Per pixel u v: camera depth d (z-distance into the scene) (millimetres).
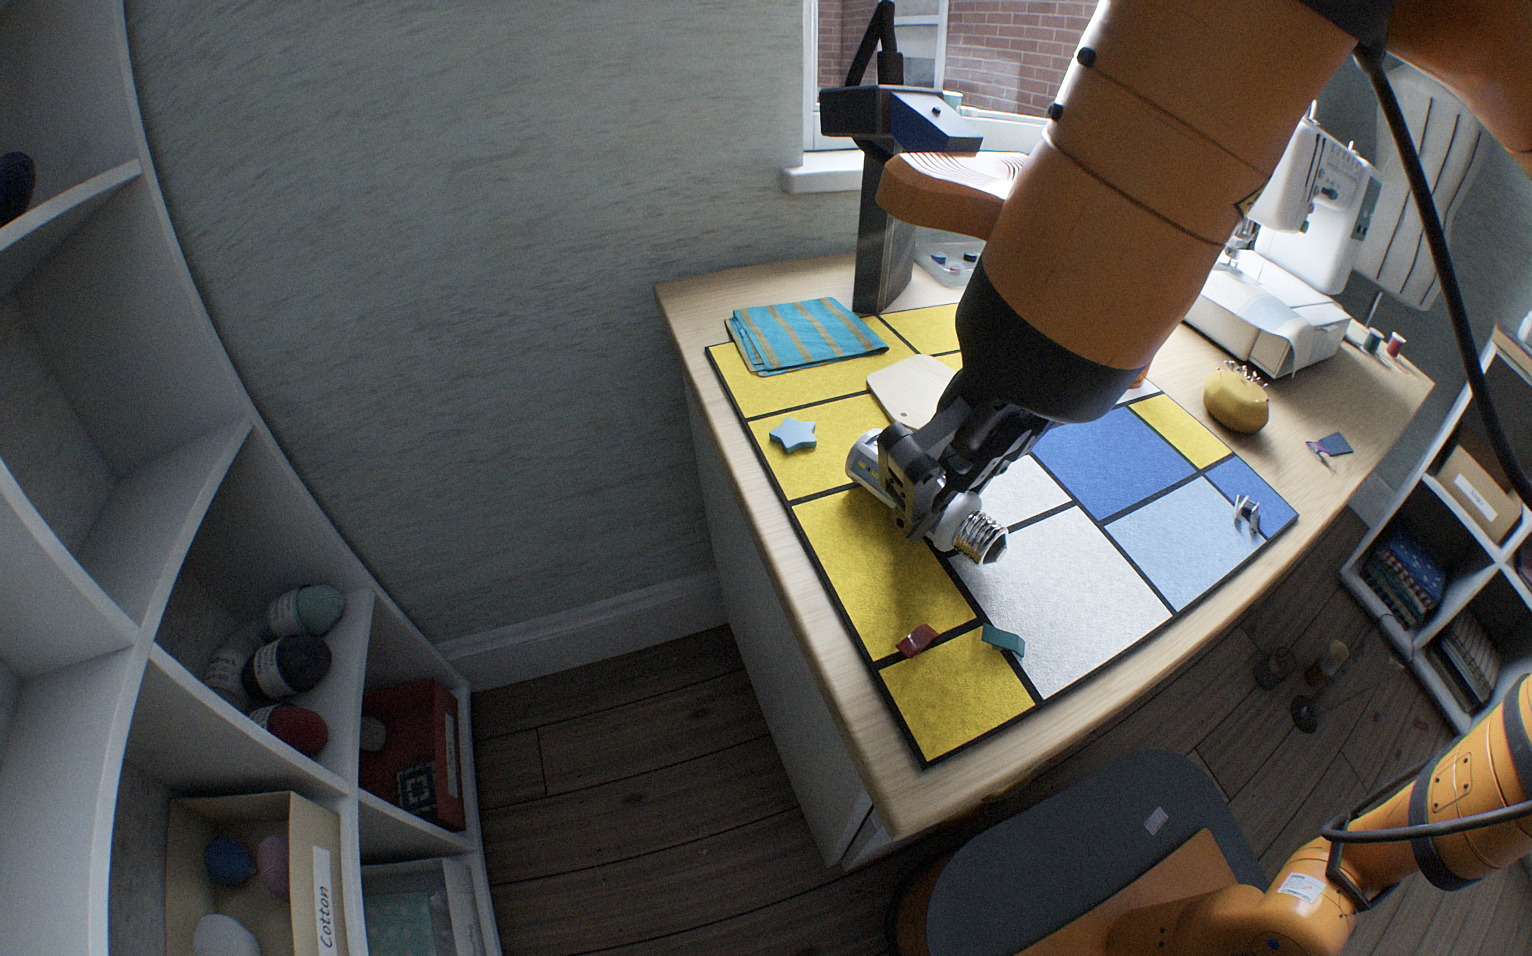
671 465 800
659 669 1018
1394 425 414
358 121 341
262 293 386
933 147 183
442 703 797
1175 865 454
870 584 280
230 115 251
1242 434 385
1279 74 67
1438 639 742
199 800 292
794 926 670
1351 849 189
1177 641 247
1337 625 975
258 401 452
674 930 657
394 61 321
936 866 597
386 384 534
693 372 437
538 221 502
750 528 332
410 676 811
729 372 429
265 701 486
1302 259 524
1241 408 363
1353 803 631
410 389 553
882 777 209
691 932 656
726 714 952
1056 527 307
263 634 513
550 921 642
